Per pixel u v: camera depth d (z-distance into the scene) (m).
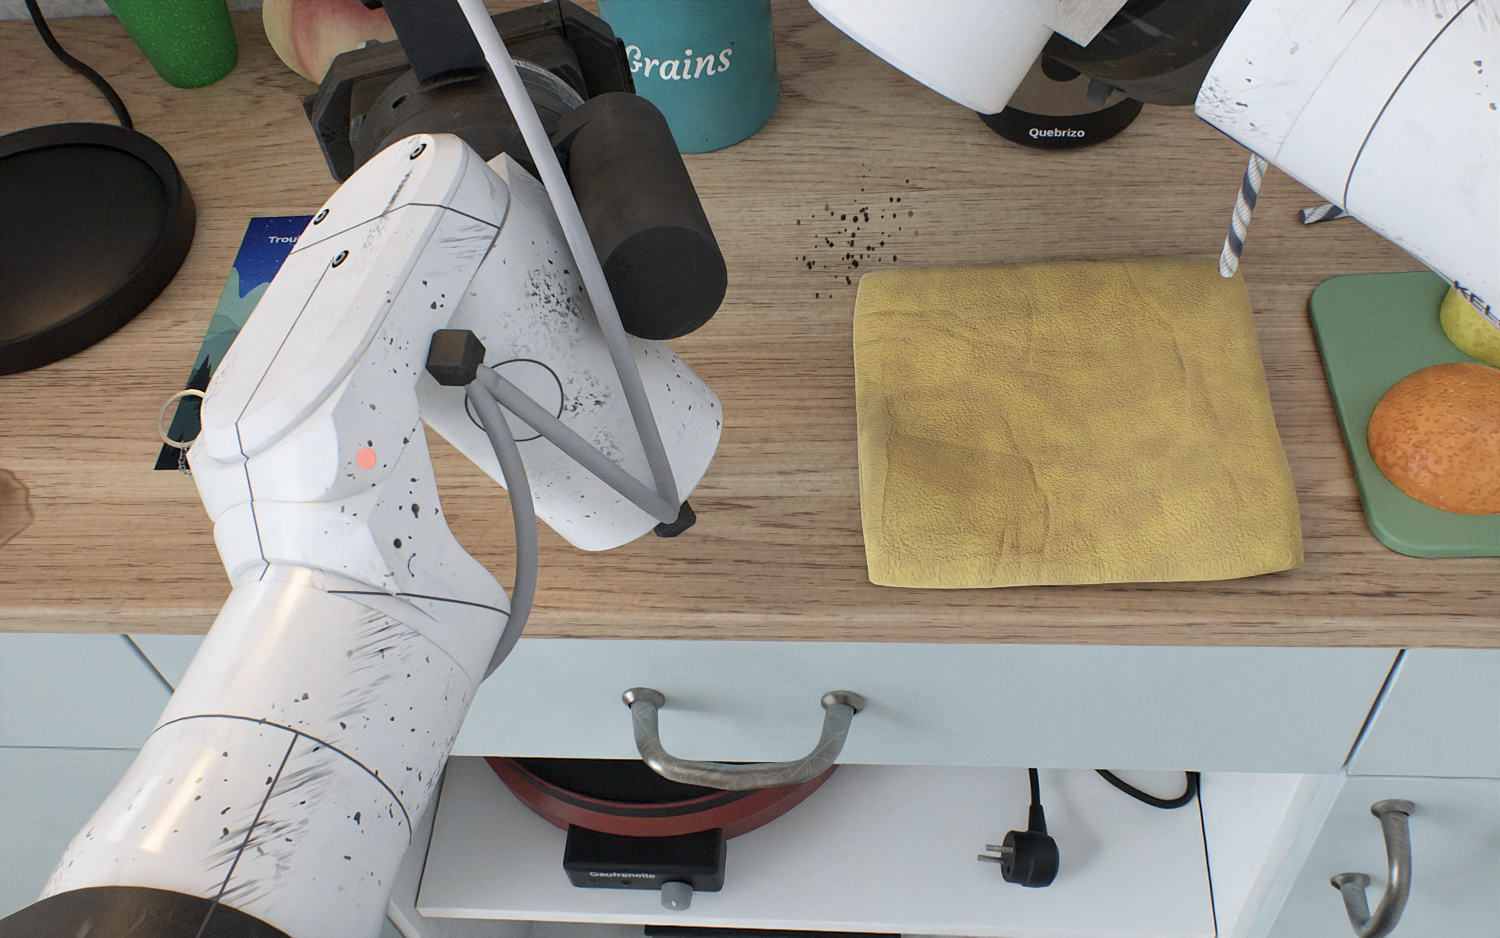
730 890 1.029
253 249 0.791
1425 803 0.729
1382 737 0.678
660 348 0.423
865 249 0.745
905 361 0.677
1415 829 0.753
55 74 0.915
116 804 0.312
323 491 0.334
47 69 0.919
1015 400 0.655
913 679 0.667
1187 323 0.668
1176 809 1.034
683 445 0.420
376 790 0.324
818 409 0.681
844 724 0.675
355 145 0.515
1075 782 1.054
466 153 0.379
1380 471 0.618
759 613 0.615
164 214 0.795
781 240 0.755
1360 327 0.669
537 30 0.543
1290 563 0.589
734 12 0.743
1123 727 0.689
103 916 0.286
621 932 1.344
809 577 0.623
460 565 0.351
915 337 0.682
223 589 0.650
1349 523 0.613
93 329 0.749
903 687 0.673
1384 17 0.326
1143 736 0.694
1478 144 0.321
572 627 0.631
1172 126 0.780
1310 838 0.778
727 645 0.654
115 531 0.677
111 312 0.752
